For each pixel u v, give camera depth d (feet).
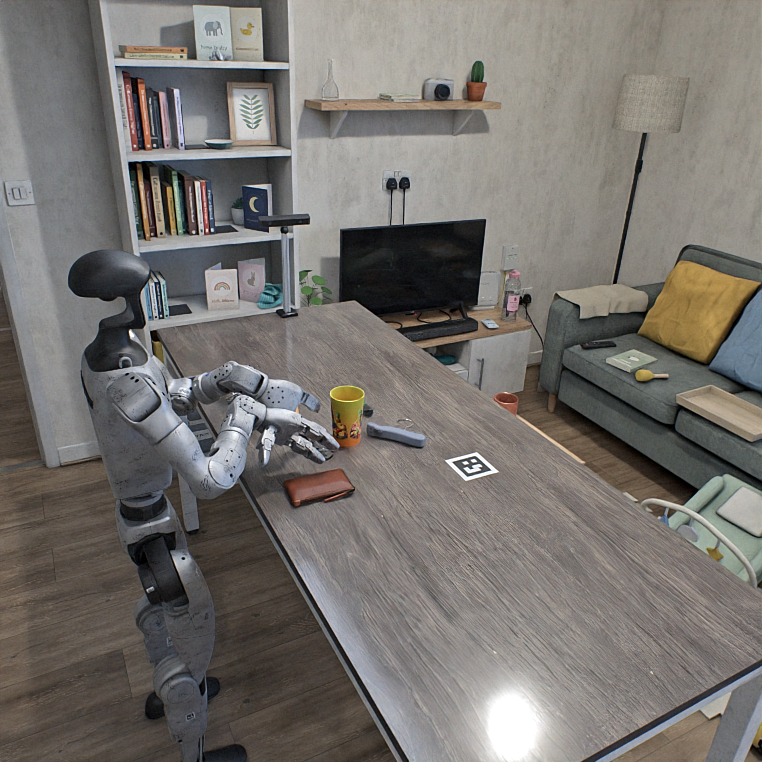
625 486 9.468
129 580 7.505
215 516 8.566
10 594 7.258
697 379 9.300
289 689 6.308
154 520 4.559
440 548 4.148
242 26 7.620
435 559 4.057
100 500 8.782
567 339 10.472
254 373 4.532
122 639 6.766
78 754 5.668
